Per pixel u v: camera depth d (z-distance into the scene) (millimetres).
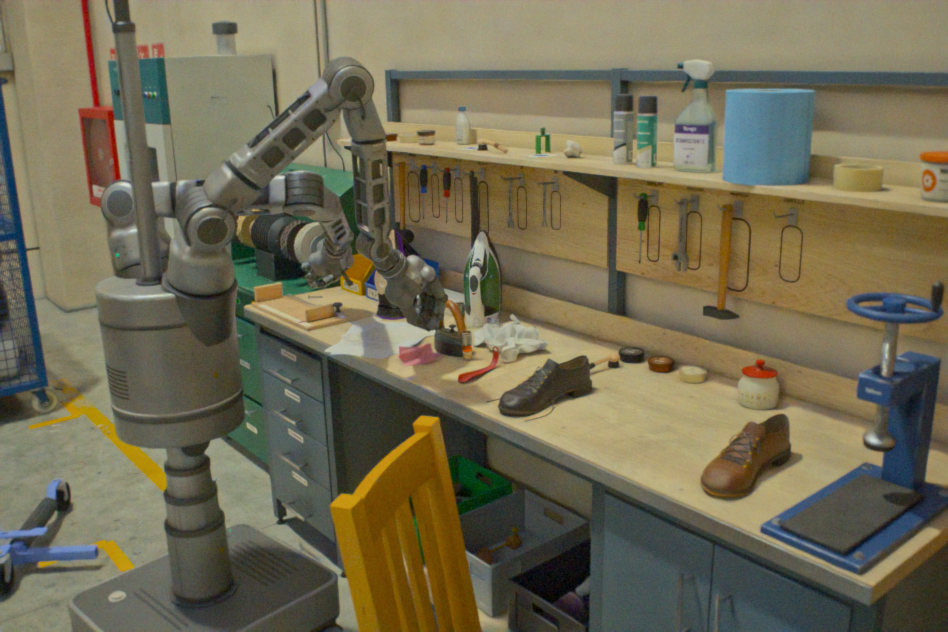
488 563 2811
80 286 6630
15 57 6429
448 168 3145
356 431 3080
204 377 2276
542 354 2652
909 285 1981
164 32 5186
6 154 4268
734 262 2341
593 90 2676
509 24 2903
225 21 4138
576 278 2890
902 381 1594
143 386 2233
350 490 3114
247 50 4393
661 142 2446
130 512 3619
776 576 1652
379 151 2225
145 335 2194
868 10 1980
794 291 2217
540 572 2538
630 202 2583
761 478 1848
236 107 4106
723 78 2267
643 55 2503
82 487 3841
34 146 6450
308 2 3855
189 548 2460
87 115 6009
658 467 1912
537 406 2223
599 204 2680
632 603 1977
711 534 1765
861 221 2042
